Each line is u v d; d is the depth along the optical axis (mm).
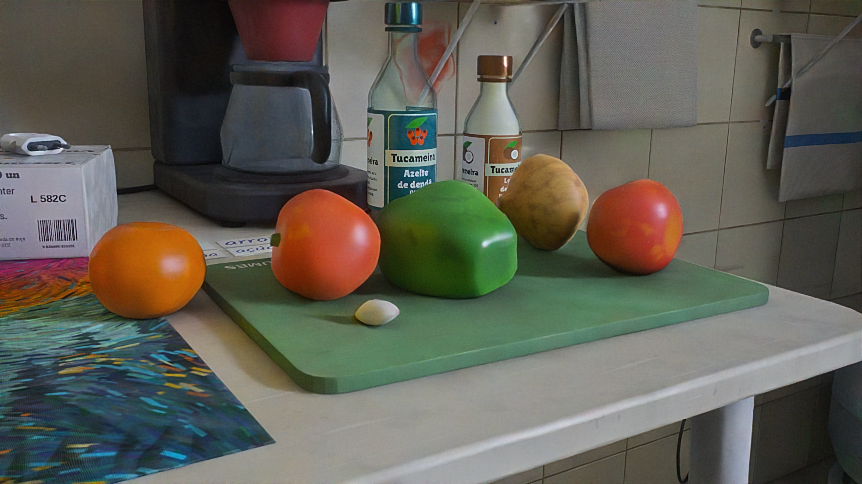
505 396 361
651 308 463
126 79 885
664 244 509
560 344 421
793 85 1426
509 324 431
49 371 378
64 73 851
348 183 723
